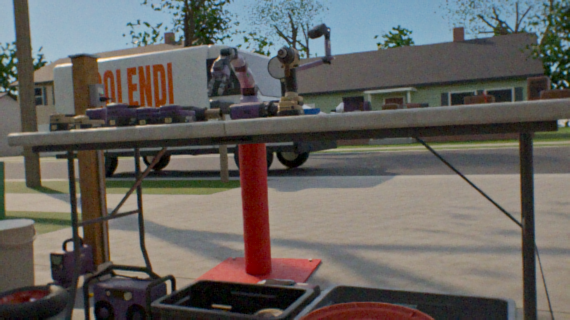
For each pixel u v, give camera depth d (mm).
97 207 2462
